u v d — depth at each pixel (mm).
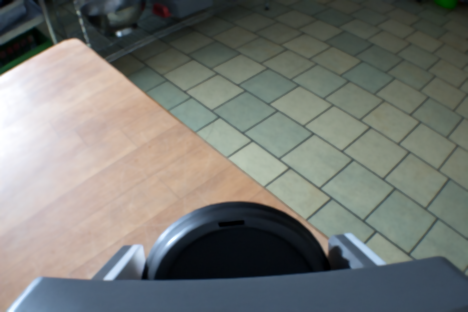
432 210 1286
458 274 66
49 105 445
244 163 1497
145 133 396
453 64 1913
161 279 113
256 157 1515
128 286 72
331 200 1354
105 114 422
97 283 73
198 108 1735
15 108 449
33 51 1520
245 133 1609
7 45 1649
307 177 1433
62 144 394
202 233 115
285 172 1458
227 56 2015
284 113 1681
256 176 1450
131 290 71
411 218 1273
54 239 311
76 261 296
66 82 476
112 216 327
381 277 70
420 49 2017
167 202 335
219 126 1646
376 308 60
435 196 1329
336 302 63
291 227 119
